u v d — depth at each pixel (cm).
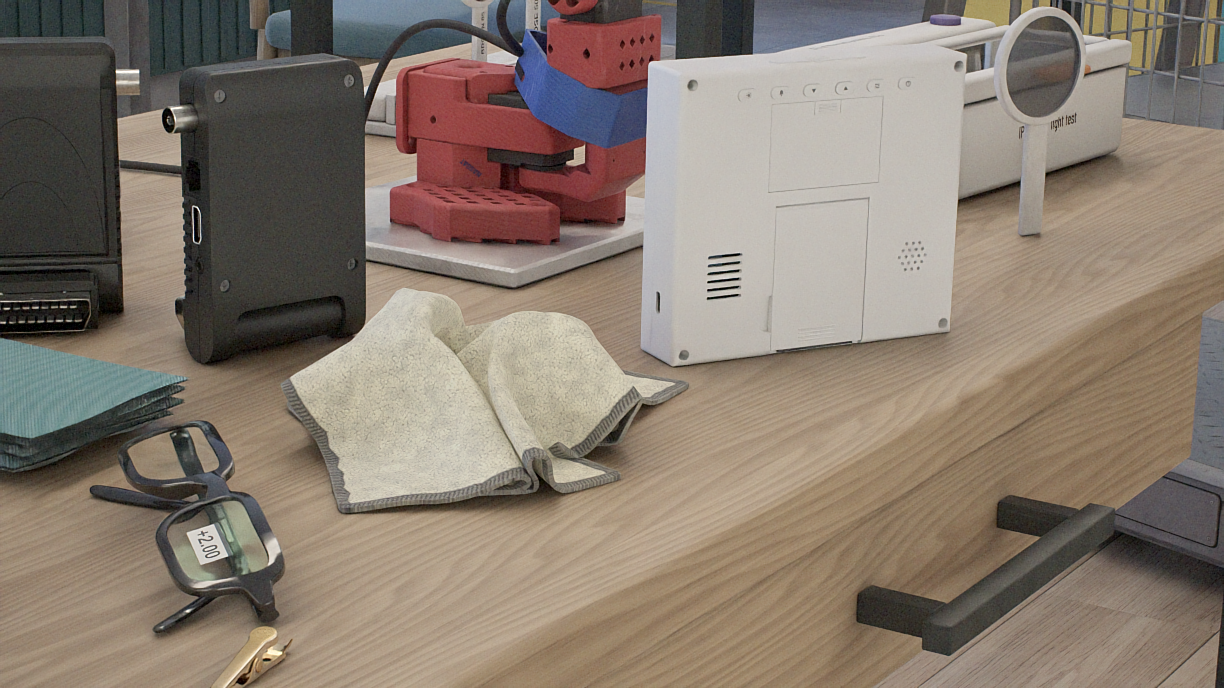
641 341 105.0
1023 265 120.5
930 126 105.4
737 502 87.3
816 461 91.8
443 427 88.9
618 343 106.2
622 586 79.8
